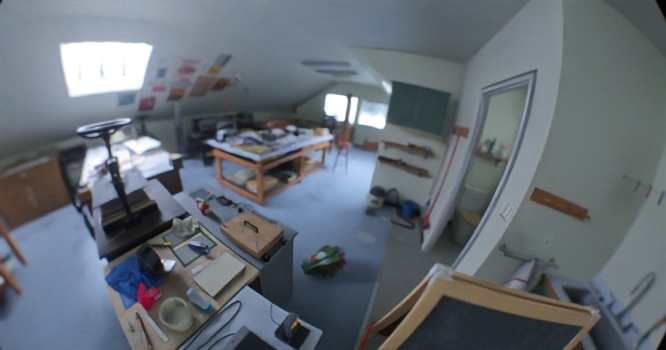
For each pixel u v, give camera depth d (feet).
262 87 14.607
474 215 6.678
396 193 9.054
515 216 1.956
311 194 9.805
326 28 5.878
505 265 2.187
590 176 1.050
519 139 2.130
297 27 5.953
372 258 5.944
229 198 3.992
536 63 1.507
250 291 2.000
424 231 7.199
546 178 1.560
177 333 1.137
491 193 7.018
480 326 0.961
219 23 5.021
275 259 2.912
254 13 4.576
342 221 7.877
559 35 0.819
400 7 3.470
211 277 1.965
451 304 1.113
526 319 0.731
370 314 3.899
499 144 6.234
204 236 2.690
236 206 3.755
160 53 5.078
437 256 6.143
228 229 2.743
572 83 0.937
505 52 2.493
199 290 1.766
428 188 8.529
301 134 11.827
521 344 0.697
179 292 1.618
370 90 20.716
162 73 6.248
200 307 1.469
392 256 6.098
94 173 2.966
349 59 10.230
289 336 1.433
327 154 17.800
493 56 3.130
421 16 3.601
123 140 5.389
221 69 9.195
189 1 2.993
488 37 3.148
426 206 7.322
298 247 6.030
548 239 1.650
